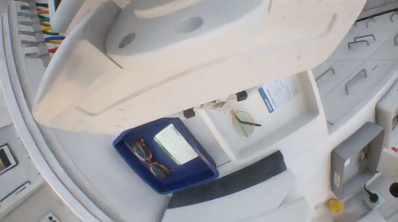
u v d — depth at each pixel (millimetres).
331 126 222
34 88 158
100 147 267
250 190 204
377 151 143
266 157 252
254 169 246
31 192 542
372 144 161
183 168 301
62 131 194
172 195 335
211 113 237
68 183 149
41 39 156
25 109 124
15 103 104
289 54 50
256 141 240
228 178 274
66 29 143
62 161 166
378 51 194
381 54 176
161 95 61
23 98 124
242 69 56
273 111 219
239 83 68
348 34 478
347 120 190
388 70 134
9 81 97
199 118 255
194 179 278
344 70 324
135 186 289
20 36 128
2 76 83
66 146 189
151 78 51
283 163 249
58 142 176
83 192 171
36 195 628
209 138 265
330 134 210
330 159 225
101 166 242
